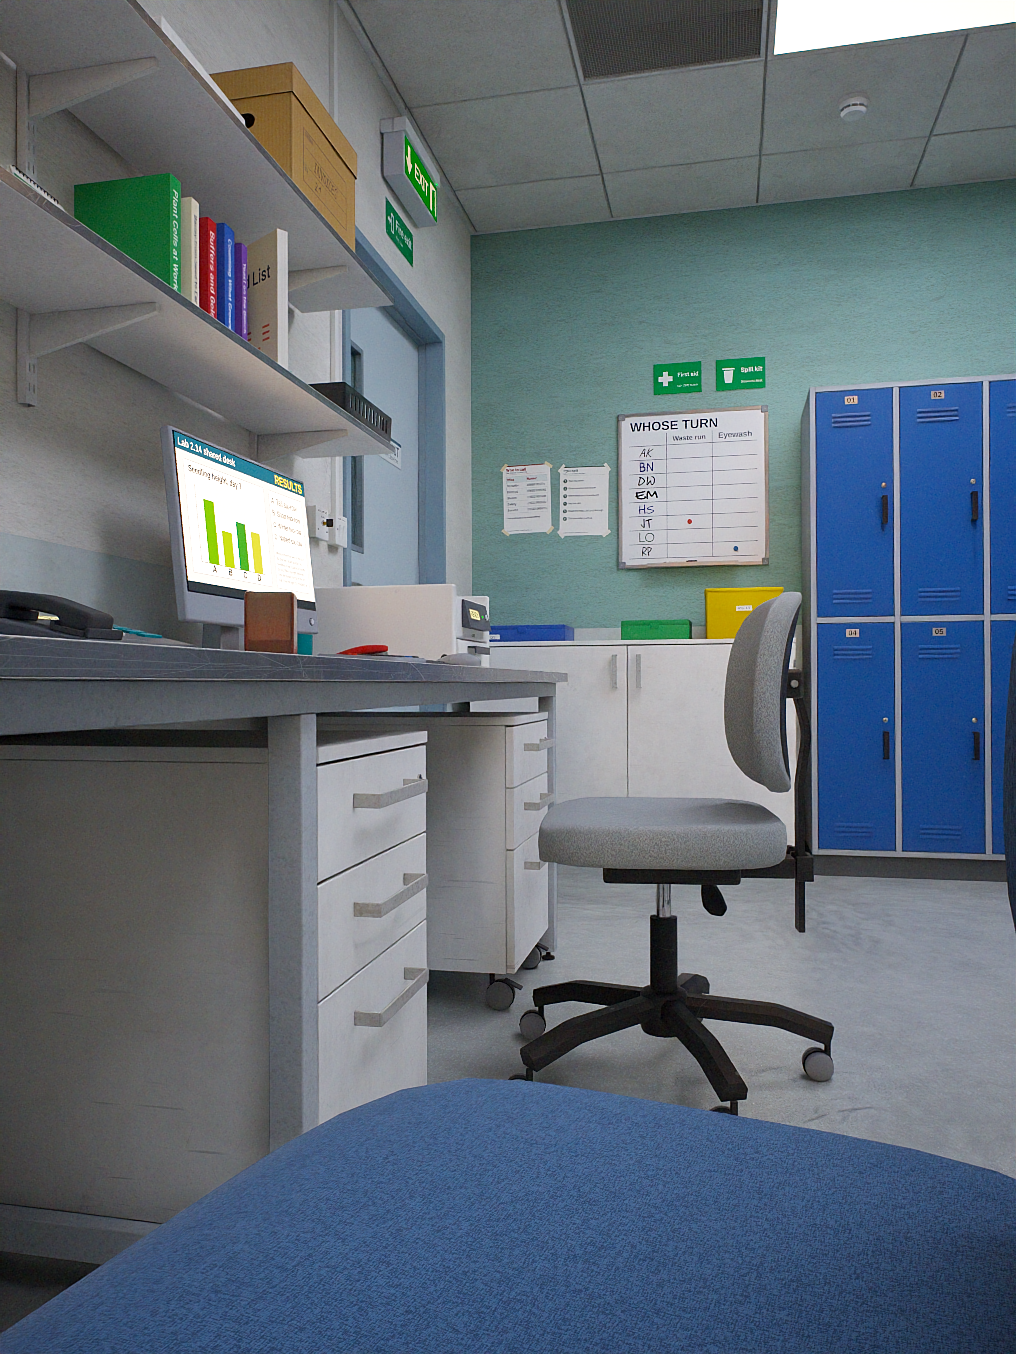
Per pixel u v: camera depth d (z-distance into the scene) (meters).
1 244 1.355
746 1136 0.519
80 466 1.764
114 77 1.577
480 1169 0.488
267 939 1.144
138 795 1.180
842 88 3.388
